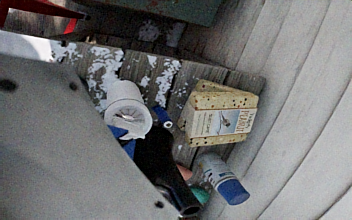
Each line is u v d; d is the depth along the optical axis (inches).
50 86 3.00
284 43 17.12
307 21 15.49
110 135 4.30
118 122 8.35
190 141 13.70
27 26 25.82
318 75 14.22
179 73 13.64
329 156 12.47
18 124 2.03
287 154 15.45
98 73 11.01
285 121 15.97
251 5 21.96
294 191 13.96
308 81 14.80
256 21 20.54
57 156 2.38
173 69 13.27
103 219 2.37
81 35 19.29
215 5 19.52
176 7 17.89
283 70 17.00
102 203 2.62
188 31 36.74
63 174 2.28
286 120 15.91
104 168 3.34
